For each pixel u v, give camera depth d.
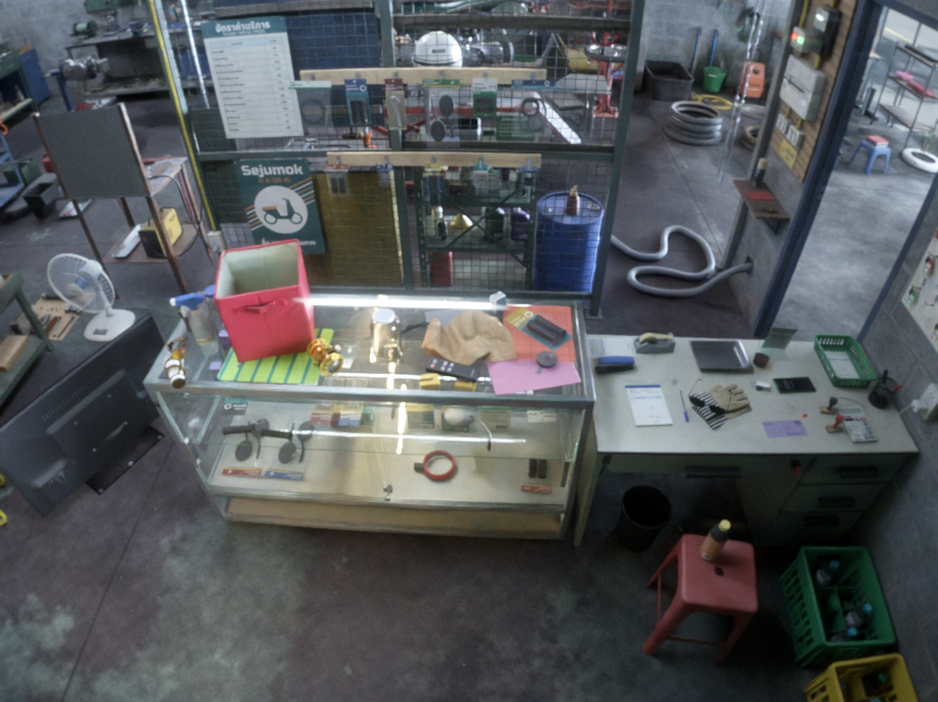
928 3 1.707
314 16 2.521
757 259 3.361
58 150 2.981
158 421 2.956
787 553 2.372
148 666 2.024
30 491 2.330
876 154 5.079
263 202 3.130
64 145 2.961
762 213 2.961
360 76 2.629
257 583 2.311
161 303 3.704
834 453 1.858
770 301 3.233
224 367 1.913
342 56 2.649
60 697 1.897
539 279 3.426
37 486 2.344
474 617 2.217
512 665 2.075
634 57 2.516
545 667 2.066
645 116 6.049
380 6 2.423
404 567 2.378
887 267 3.996
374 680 2.032
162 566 2.348
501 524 2.425
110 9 6.563
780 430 1.933
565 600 2.264
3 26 6.616
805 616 2.111
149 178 3.333
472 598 2.277
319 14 2.515
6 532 2.418
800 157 2.778
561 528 2.331
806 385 2.077
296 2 2.459
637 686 1.999
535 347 1.977
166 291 3.801
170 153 5.521
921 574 1.778
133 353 2.646
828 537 2.270
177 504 2.584
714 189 4.820
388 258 3.432
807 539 2.281
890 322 2.078
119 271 3.995
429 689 2.010
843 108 2.437
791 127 2.792
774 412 1.995
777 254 3.100
